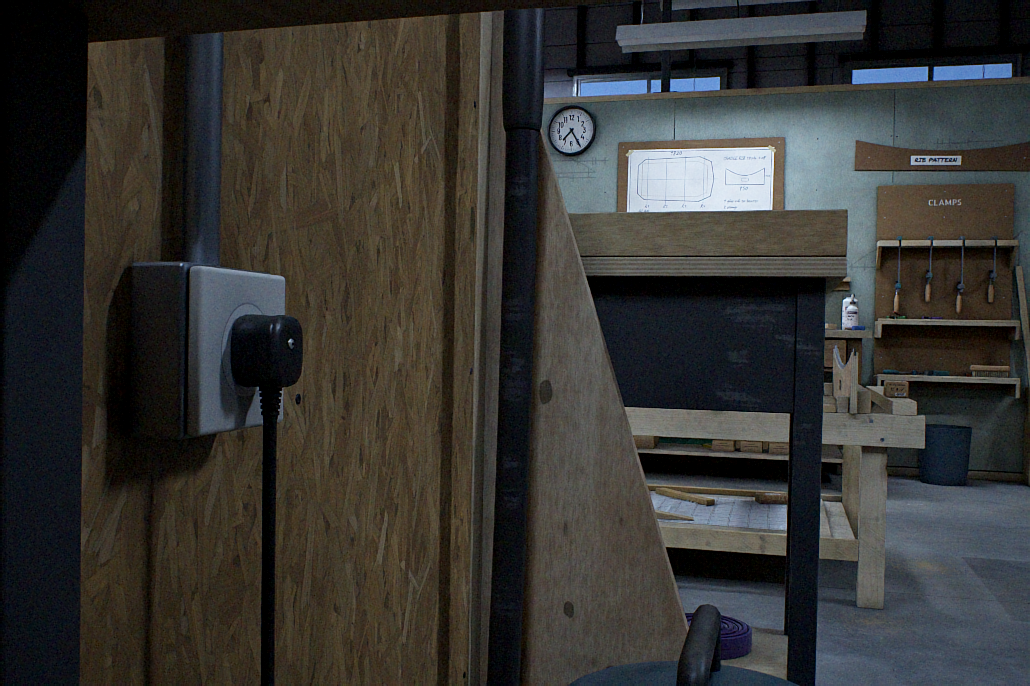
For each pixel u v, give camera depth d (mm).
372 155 766
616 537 1035
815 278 1046
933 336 5320
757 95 5584
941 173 5320
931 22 8185
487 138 1058
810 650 1049
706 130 5664
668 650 1021
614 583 1036
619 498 1034
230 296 496
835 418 2688
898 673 2175
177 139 519
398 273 824
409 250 847
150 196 498
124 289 480
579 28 8920
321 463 693
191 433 474
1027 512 4281
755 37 5031
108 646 474
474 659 1056
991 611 2690
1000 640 2427
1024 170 5200
